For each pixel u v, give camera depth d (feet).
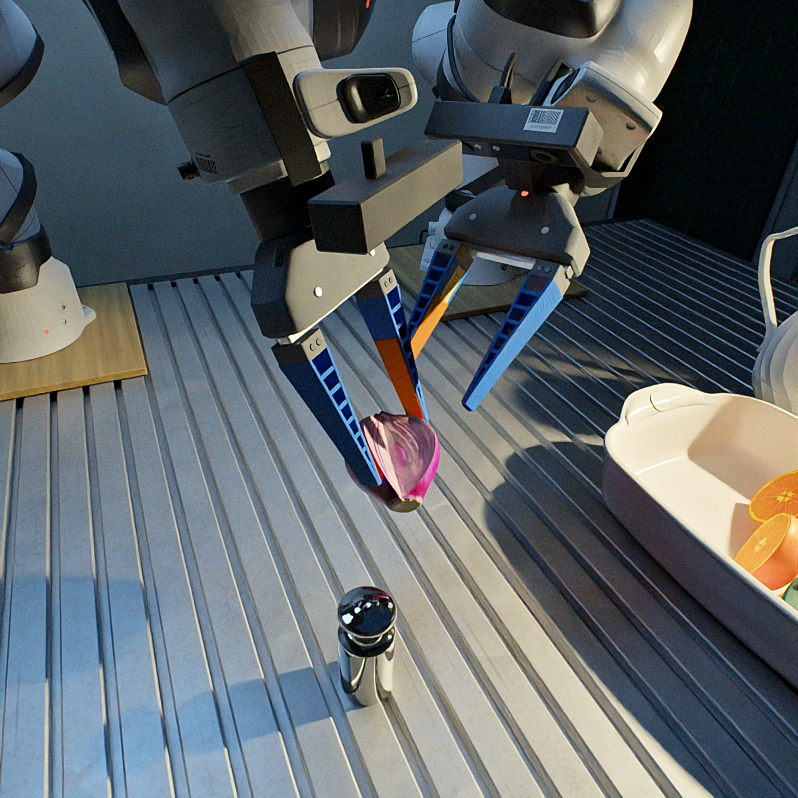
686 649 1.577
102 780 1.272
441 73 1.889
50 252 2.529
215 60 0.999
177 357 2.663
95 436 2.197
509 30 1.528
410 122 4.370
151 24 1.008
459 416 2.382
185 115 1.065
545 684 1.484
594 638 1.594
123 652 1.511
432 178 1.128
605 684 1.490
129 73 1.204
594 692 1.499
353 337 2.870
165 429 2.245
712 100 5.960
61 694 1.421
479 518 1.934
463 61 1.724
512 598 1.687
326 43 1.360
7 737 1.335
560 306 3.232
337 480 2.054
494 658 1.536
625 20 1.508
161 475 2.042
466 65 1.723
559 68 1.534
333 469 2.099
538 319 1.467
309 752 1.334
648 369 2.731
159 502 1.938
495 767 1.323
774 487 1.932
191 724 1.373
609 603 1.686
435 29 2.801
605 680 1.498
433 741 1.363
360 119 1.107
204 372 2.645
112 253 4.058
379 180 1.018
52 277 2.552
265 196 1.144
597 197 5.367
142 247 4.112
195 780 1.279
